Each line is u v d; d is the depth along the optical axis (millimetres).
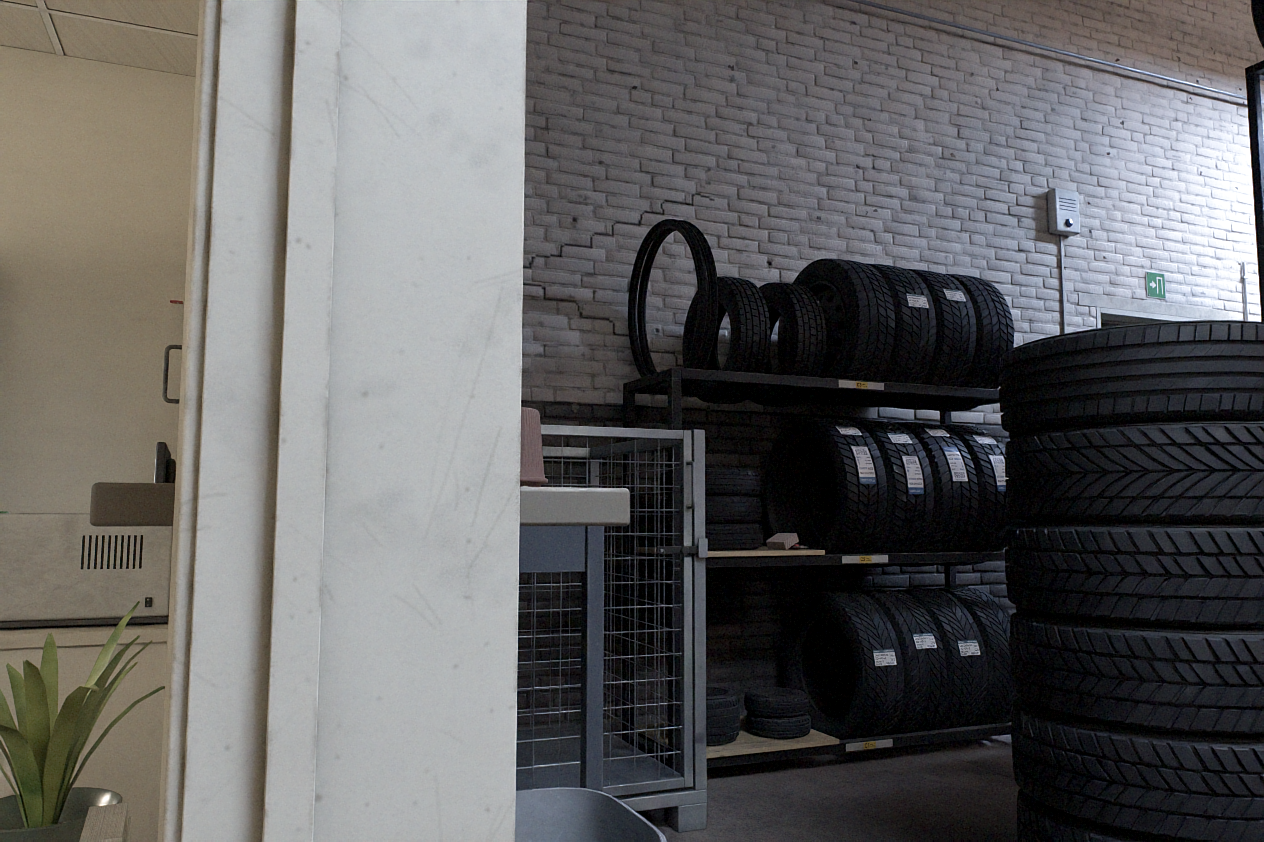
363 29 624
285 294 579
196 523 560
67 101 3342
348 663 585
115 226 3364
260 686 565
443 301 628
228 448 570
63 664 1875
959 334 3930
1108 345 1933
